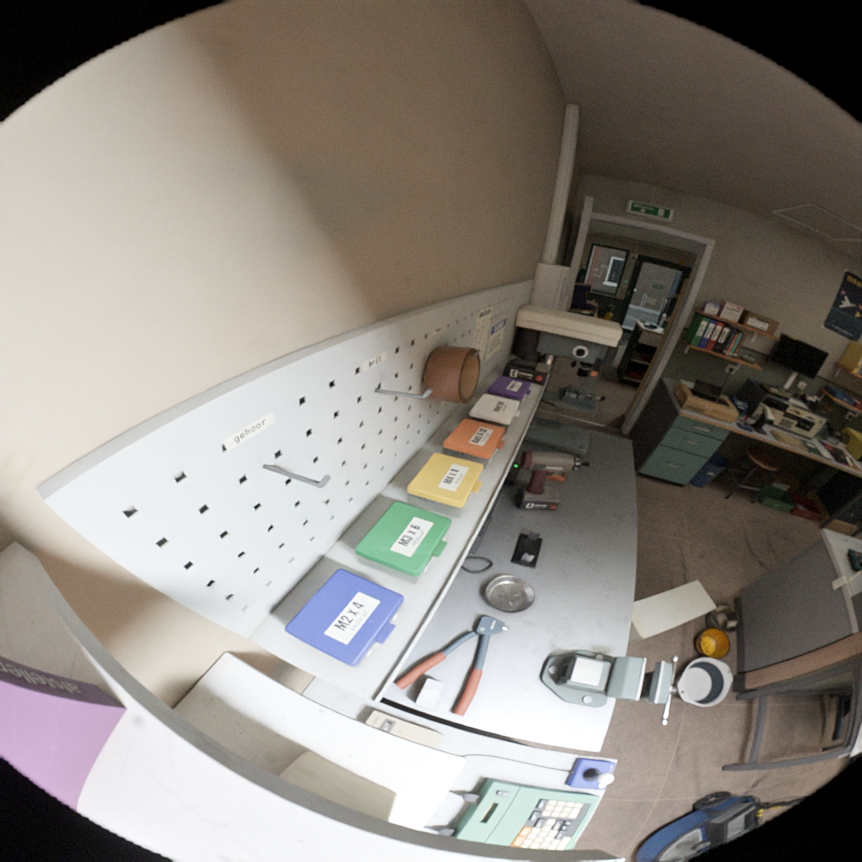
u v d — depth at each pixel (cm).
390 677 25.1
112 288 10.6
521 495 92.3
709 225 145.0
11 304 6.6
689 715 81.0
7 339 7.0
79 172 5.5
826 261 112.6
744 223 130.8
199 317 16.0
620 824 36.7
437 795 15.4
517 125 40.7
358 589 30.4
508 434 63.5
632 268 511.2
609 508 93.9
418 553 34.9
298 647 27.3
